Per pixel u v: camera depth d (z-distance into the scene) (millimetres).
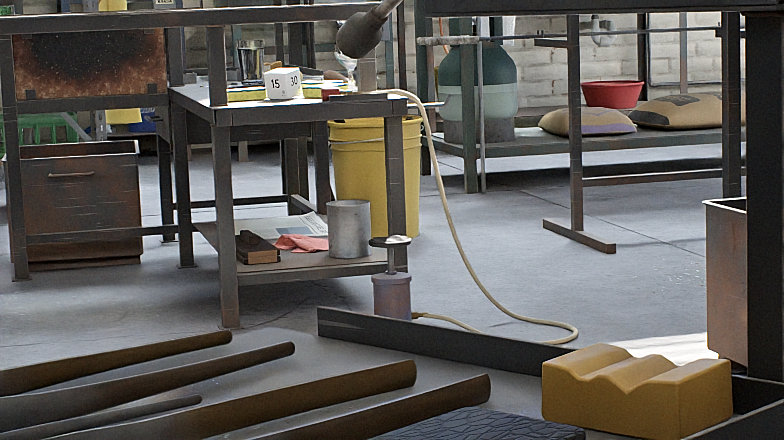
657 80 8670
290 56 5213
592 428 869
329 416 921
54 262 4582
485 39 4849
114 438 828
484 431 820
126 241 4575
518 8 950
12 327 3781
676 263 4293
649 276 4119
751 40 860
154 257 4729
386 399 954
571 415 877
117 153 4967
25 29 3462
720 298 3075
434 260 4488
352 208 3793
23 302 4093
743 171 4841
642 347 3324
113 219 4560
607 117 6162
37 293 4213
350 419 849
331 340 1122
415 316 3556
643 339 3398
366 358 1063
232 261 3641
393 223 3723
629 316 3637
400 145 3702
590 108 6352
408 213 4876
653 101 6454
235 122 3541
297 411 921
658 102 6411
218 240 3637
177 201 4497
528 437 806
